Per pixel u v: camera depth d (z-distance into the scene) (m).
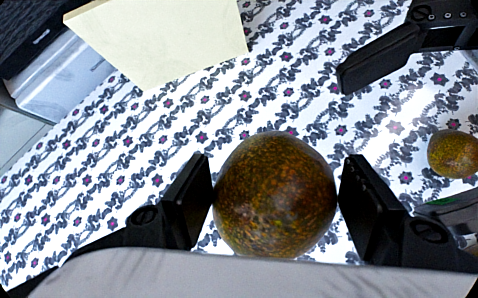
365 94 0.430
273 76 0.490
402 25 0.109
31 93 0.628
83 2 0.652
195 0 0.376
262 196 0.091
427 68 0.419
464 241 0.322
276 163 0.097
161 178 0.471
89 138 0.553
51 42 0.677
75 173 0.528
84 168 0.526
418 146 0.379
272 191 0.090
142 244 0.063
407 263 0.051
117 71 0.608
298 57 0.492
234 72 0.517
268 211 0.089
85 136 0.558
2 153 0.712
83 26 0.367
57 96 0.679
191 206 0.089
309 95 0.456
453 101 0.389
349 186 0.094
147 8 0.367
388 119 0.405
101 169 0.514
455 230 0.087
